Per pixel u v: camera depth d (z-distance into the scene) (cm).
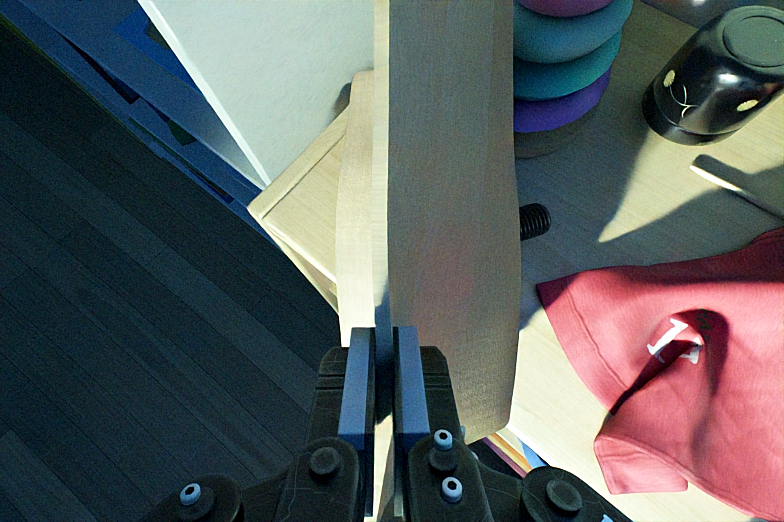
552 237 31.3
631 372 28.0
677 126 31.4
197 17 25.1
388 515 100.6
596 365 27.9
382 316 10.4
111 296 117.1
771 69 27.1
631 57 36.0
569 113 30.1
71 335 114.1
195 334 113.6
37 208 125.0
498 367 20.8
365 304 28.9
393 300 11.3
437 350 11.2
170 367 111.2
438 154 13.7
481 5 16.3
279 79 33.2
